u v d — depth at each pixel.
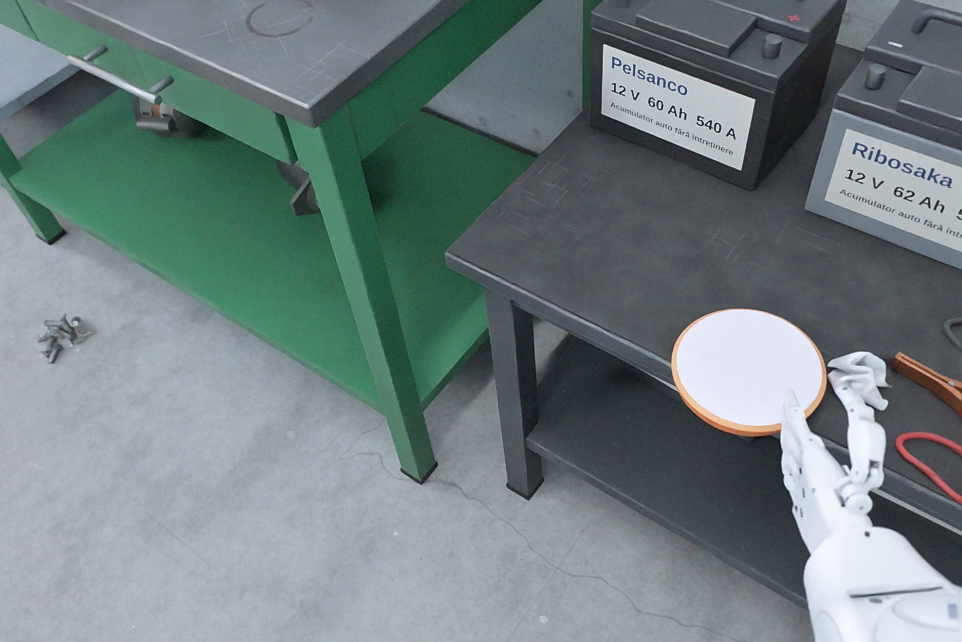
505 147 1.796
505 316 1.132
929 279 0.969
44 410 1.721
